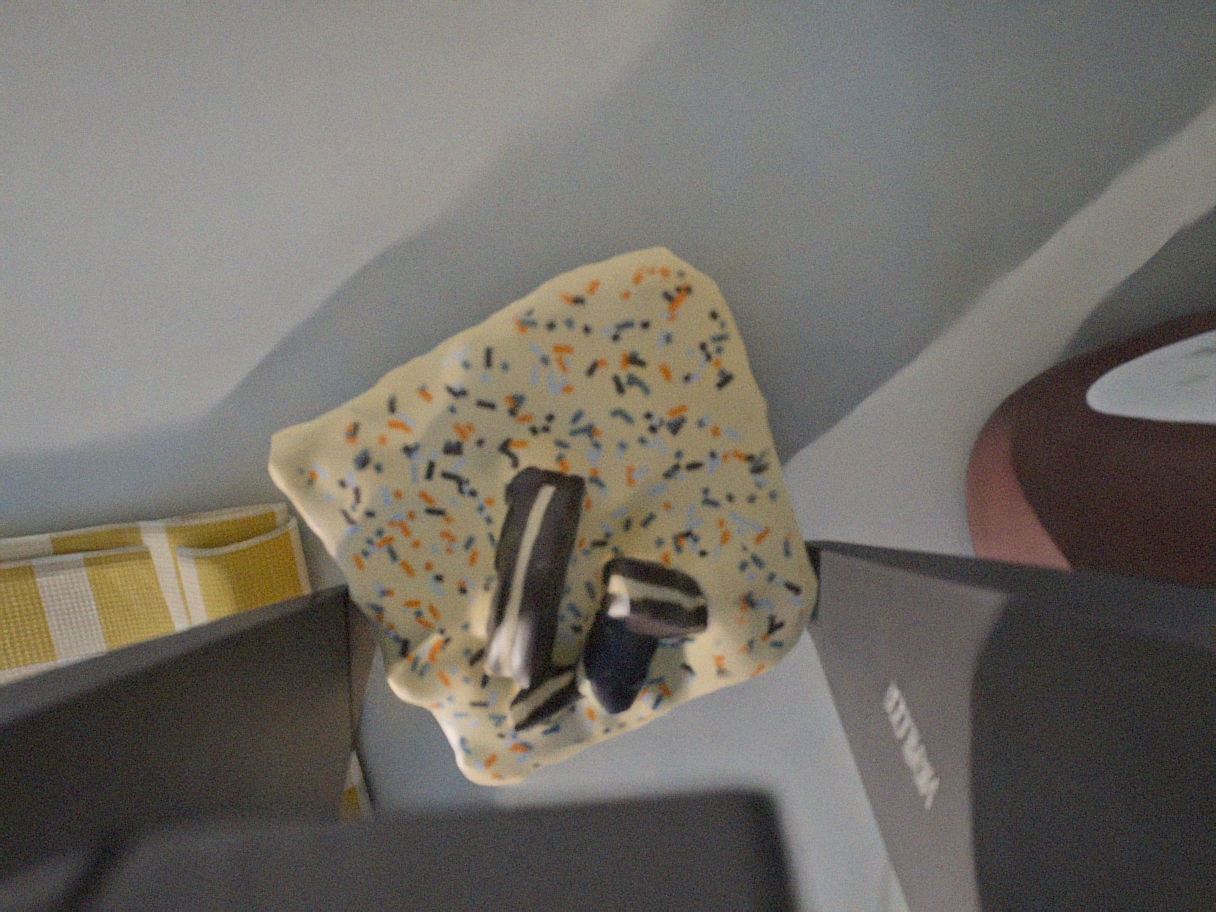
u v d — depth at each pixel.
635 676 0.109
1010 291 0.141
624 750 0.162
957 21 0.130
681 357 0.102
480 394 0.104
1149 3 0.131
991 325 0.142
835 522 0.151
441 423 0.106
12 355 0.143
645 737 0.162
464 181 0.136
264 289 0.140
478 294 0.140
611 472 0.106
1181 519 0.083
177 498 0.149
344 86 0.132
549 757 0.117
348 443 0.106
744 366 0.103
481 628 0.111
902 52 0.131
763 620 0.111
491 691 0.112
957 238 0.138
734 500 0.107
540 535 0.098
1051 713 0.054
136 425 0.146
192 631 0.082
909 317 0.142
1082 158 0.135
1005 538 0.118
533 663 0.101
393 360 0.143
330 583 0.153
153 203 0.136
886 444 0.147
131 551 0.145
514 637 0.100
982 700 0.064
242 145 0.134
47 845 0.053
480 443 0.106
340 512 0.108
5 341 0.142
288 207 0.137
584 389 0.103
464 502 0.108
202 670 0.070
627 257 0.103
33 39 0.131
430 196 0.137
